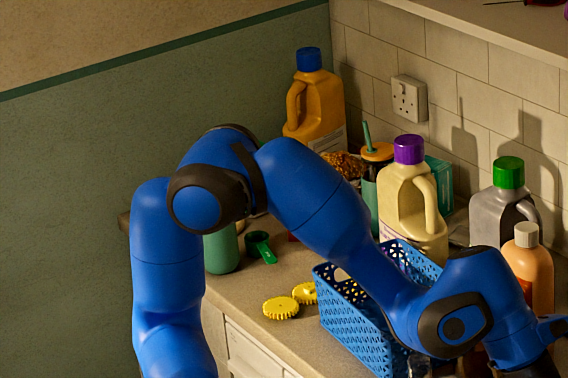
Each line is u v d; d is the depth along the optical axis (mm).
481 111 2696
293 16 3024
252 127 3066
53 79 2743
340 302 2345
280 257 2703
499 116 2650
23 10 2655
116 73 2820
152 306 1956
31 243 2847
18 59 2685
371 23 2938
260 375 2570
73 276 2934
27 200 2806
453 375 2282
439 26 2727
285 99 3092
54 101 2762
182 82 2919
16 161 2761
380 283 1967
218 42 2936
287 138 1850
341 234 1832
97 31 2762
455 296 1874
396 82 2865
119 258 2986
